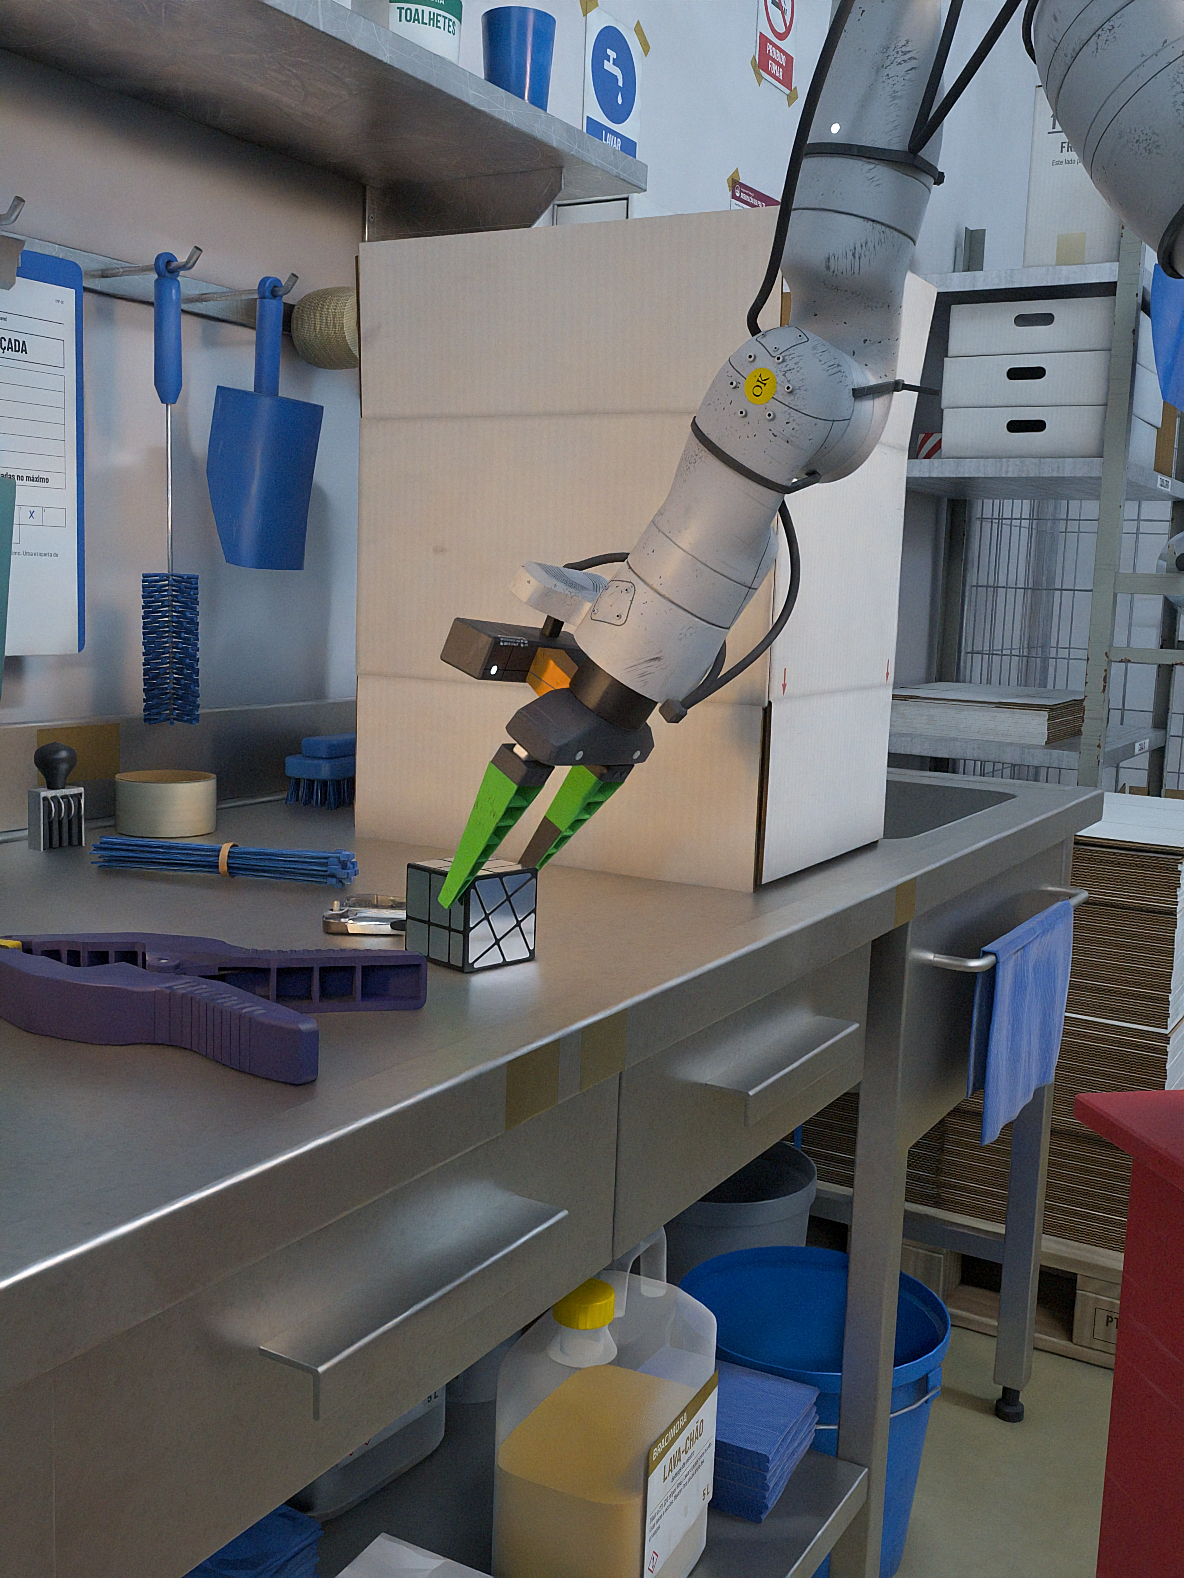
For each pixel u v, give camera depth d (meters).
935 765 3.467
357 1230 0.711
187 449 1.458
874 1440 1.403
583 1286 1.167
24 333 1.219
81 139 1.318
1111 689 4.054
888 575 1.349
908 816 1.883
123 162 1.359
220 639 1.521
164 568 1.448
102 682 1.397
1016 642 4.039
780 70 2.476
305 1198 0.616
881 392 0.820
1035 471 2.653
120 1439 0.593
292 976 0.821
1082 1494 1.777
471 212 1.589
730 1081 1.032
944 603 3.411
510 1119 0.744
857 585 1.284
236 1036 0.707
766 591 1.135
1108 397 2.577
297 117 1.397
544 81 1.468
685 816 1.186
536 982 0.887
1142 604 3.994
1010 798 1.805
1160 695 3.208
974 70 0.705
